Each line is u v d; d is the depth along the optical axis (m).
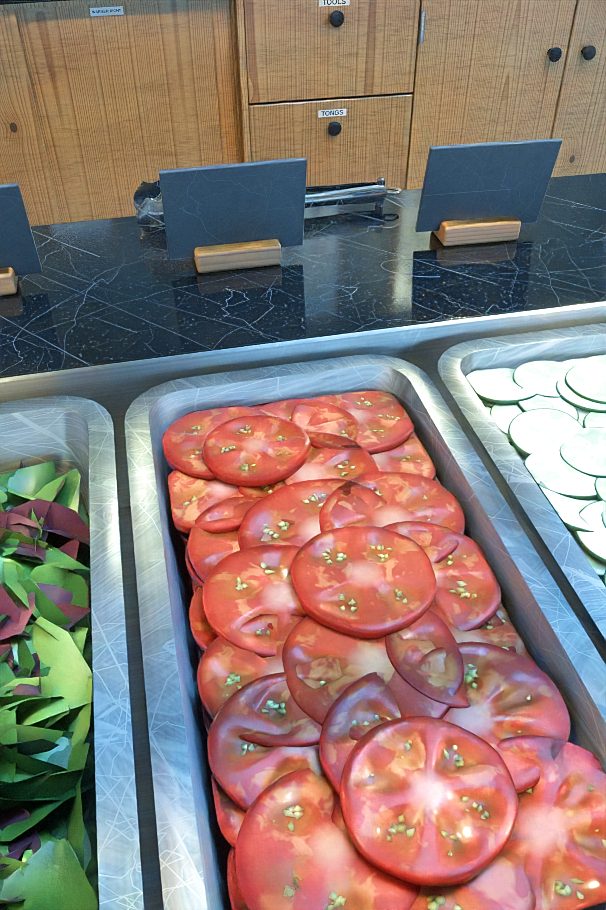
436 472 0.405
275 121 1.795
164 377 0.448
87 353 0.448
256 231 0.521
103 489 0.366
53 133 1.726
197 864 0.236
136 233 0.574
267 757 0.274
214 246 0.521
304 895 0.237
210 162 1.852
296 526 0.363
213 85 1.739
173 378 0.450
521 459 0.403
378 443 0.406
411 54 1.765
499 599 0.330
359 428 0.417
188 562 0.351
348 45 1.721
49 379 0.431
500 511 0.354
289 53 1.704
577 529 0.355
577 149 2.019
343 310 0.485
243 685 0.299
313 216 0.597
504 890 0.241
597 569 0.345
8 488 0.406
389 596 0.326
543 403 0.431
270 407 0.437
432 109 1.861
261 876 0.241
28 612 0.336
